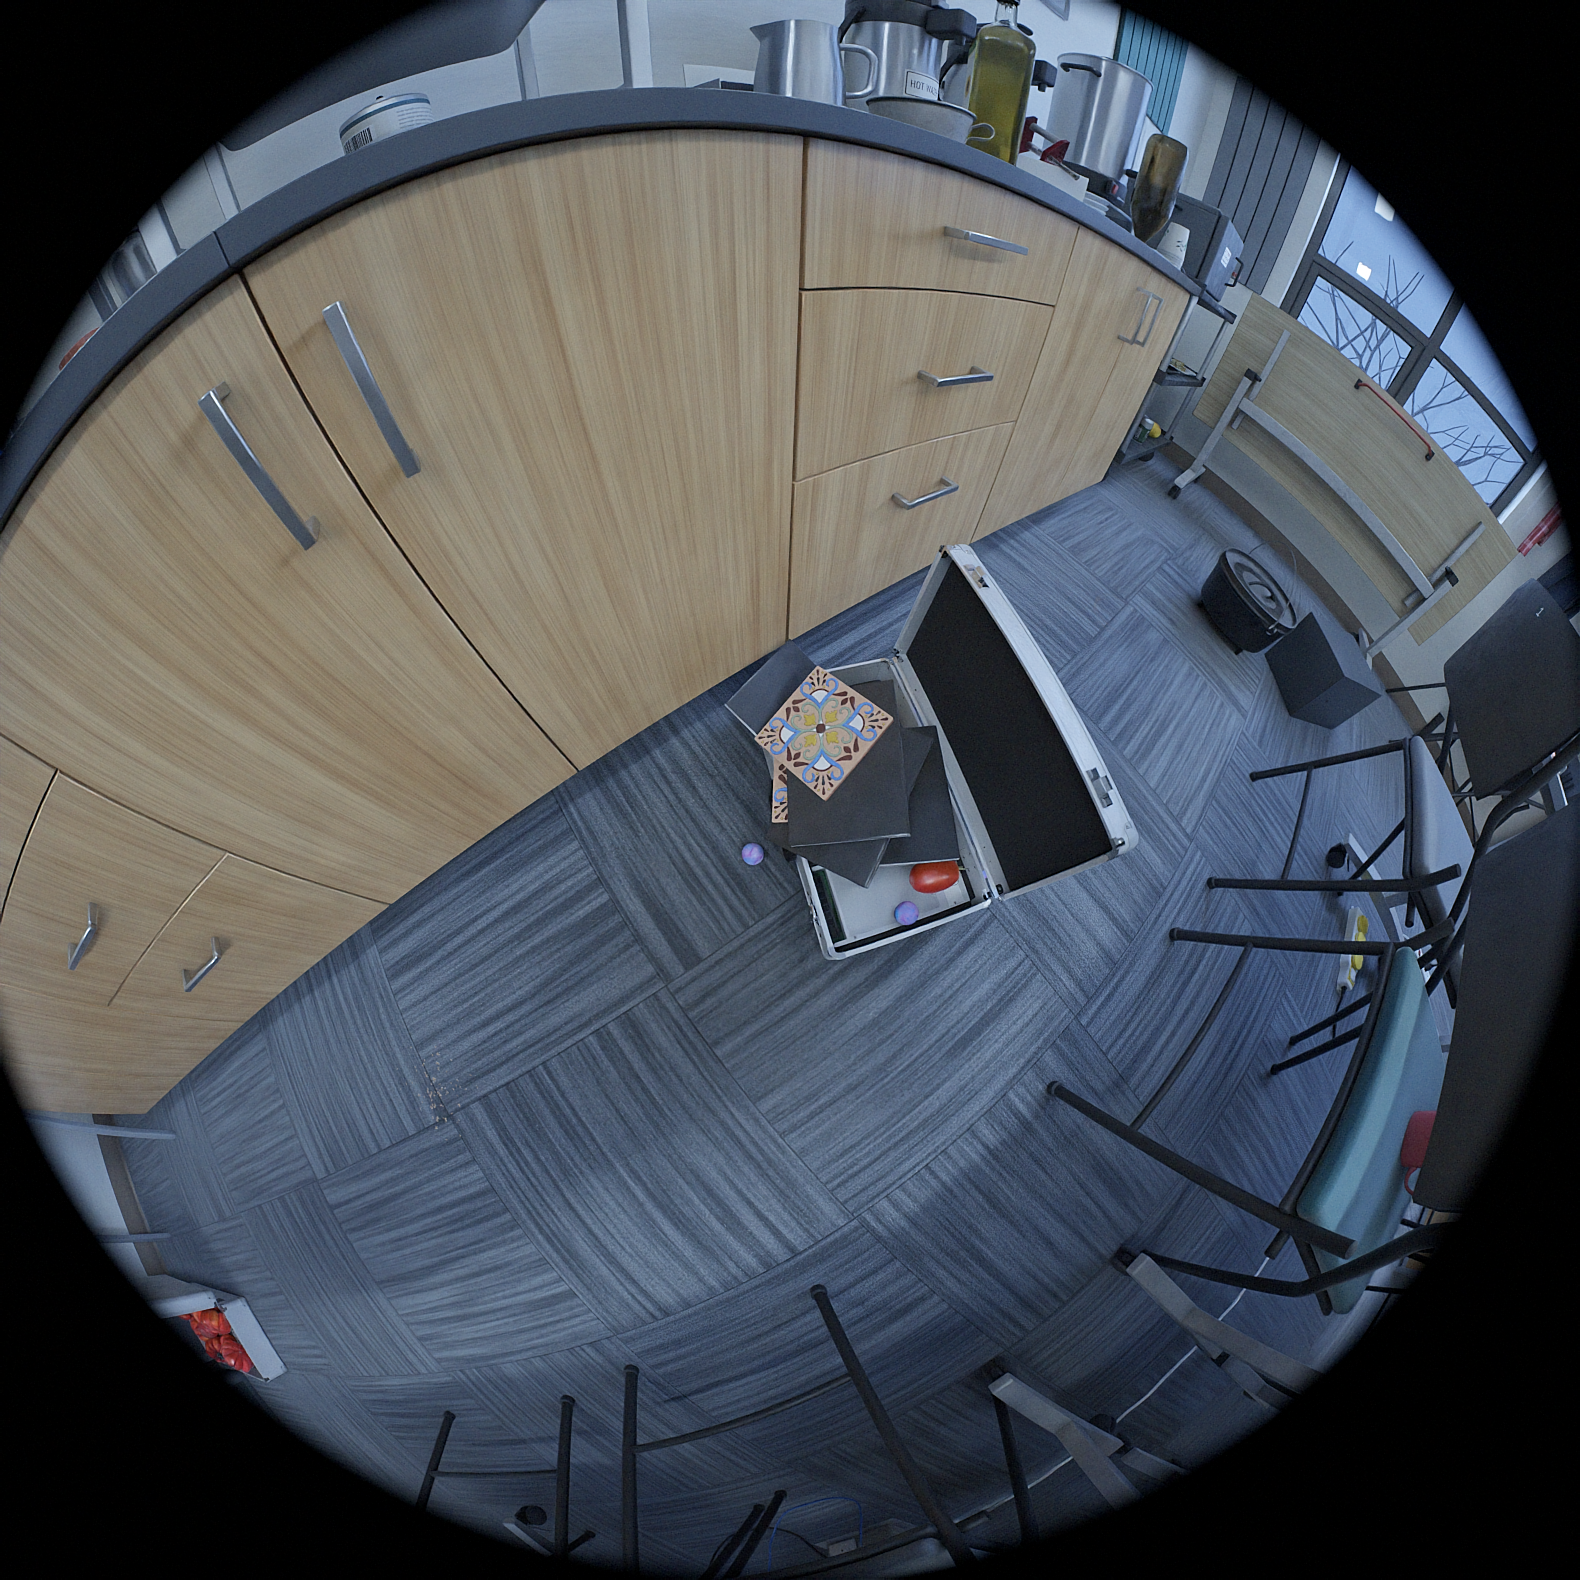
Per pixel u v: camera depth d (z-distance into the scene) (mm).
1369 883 342
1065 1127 534
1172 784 804
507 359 228
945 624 656
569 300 216
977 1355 327
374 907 572
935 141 166
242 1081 464
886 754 622
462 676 427
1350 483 707
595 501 382
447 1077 567
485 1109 550
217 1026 398
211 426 105
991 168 199
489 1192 480
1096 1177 480
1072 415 741
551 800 793
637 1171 526
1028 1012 631
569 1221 473
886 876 677
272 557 202
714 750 837
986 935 691
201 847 267
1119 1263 359
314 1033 559
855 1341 371
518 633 440
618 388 302
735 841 765
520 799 655
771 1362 351
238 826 301
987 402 575
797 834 636
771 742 684
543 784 668
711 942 693
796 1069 608
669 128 126
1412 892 261
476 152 83
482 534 331
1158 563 1143
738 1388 317
